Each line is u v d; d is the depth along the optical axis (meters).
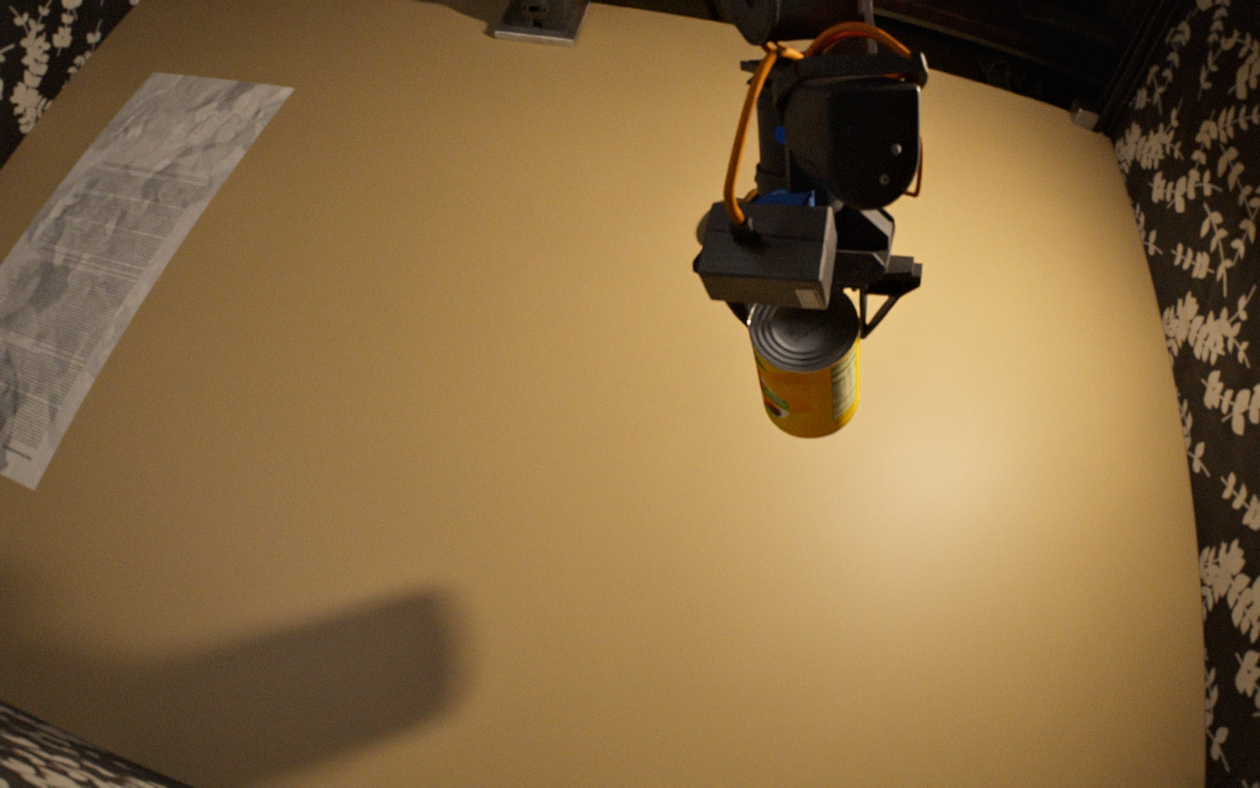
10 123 1.030
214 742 0.669
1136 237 1.032
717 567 0.776
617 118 1.082
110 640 0.708
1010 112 1.149
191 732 0.672
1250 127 0.744
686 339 0.905
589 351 0.893
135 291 0.919
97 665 0.694
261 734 0.677
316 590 0.749
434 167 1.026
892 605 0.759
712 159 1.048
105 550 0.755
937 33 2.506
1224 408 0.780
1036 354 0.915
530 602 0.754
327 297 0.919
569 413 0.854
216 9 1.227
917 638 0.742
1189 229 0.894
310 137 1.054
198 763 0.658
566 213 0.991
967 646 0.738
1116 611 0.753
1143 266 1.003
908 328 0.924
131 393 0.848
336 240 0.962
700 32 1.194
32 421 0.824
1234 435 0.752
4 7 0.933
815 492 0.818
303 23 1.194
